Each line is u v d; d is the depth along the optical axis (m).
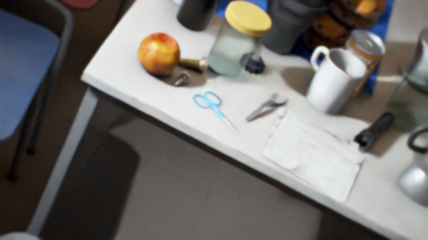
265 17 1.777
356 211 1.673
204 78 1.781
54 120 2.703
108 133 2.755
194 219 2.637
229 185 2.801
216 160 2.860
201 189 2.739
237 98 1.777
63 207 2.474
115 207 2.549
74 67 2.913
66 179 2.552
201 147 1.698
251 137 1.707
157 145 2.803
